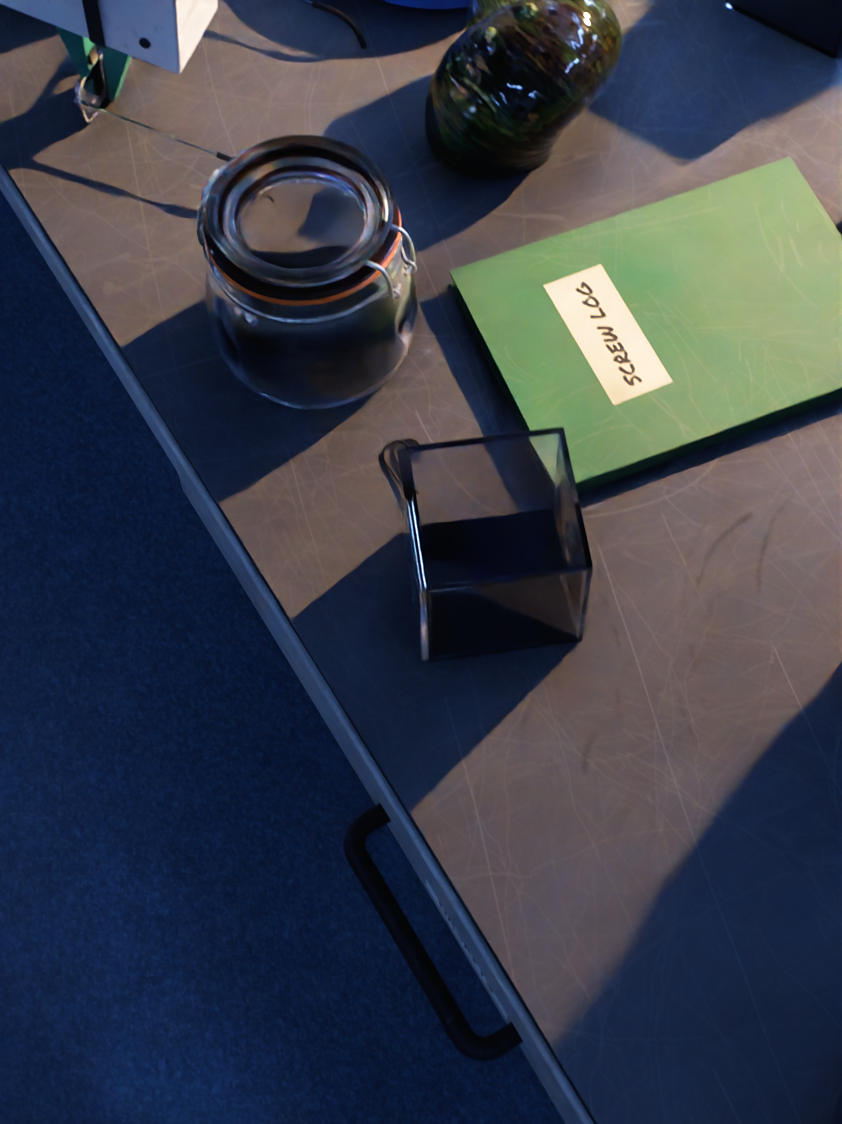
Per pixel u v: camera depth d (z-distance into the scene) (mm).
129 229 939
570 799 777
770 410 869
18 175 957
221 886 1627
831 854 765
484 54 916
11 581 1788
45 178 956
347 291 807
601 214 947
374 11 1022
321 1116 1526
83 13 888
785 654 814
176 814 1662
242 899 1621
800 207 935
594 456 854
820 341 890
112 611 1771
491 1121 1524
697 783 781
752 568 837
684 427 863
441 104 939
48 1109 1529
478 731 793
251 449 869
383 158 966
